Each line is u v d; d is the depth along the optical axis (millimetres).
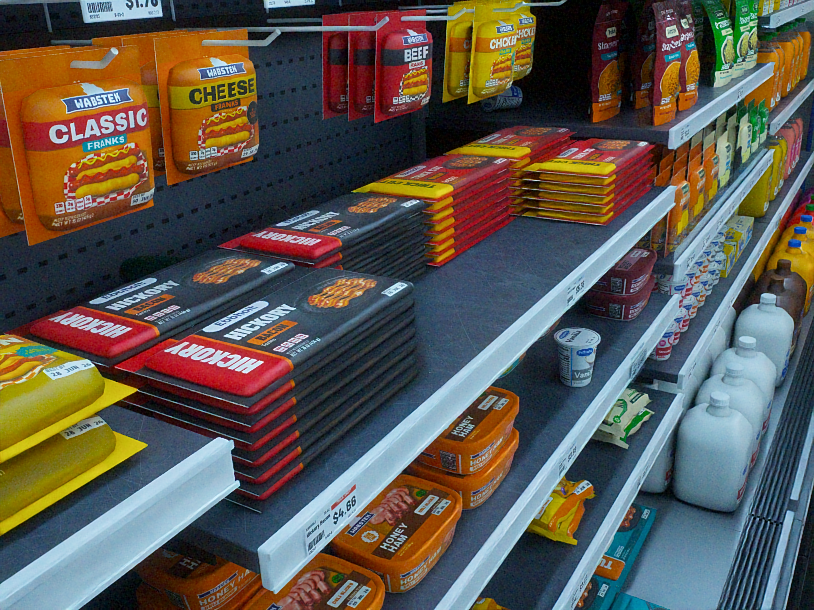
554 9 2329
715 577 1576
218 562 759
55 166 636
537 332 997
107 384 522
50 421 473
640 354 1356
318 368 676
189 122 815
